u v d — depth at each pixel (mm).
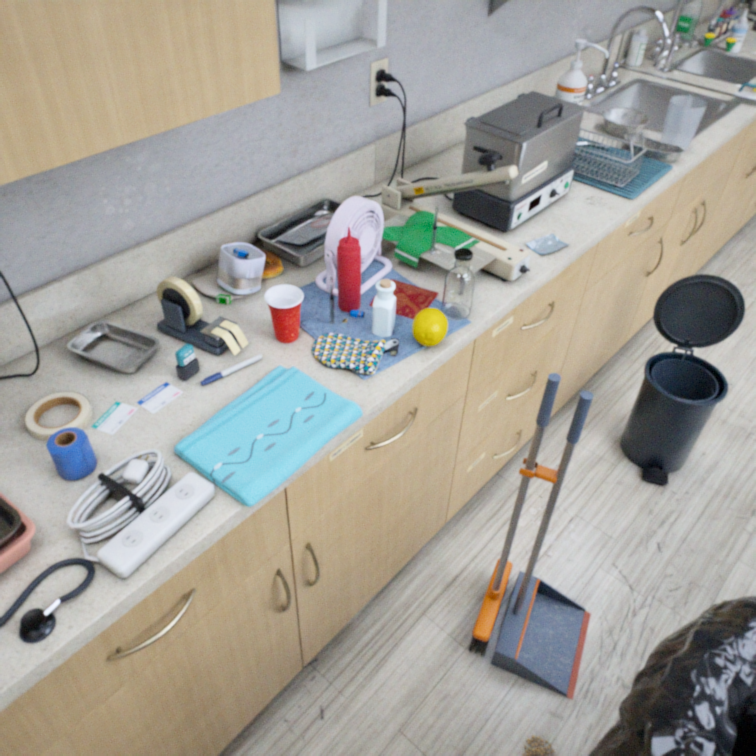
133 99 981
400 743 1709
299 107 1668
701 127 2384
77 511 1110
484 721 1754
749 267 3413
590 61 2682
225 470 1155
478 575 2068
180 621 1194
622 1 2691
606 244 2001
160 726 1320
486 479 2207
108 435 1236
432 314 1409
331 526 1481
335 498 1431
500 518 2228
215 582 1222
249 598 1349
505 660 1821
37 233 1314
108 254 1454
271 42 1116
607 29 2706
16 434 1233
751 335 2997
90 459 1154
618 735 971
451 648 1895
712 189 2666
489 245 1649
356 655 1873
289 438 1213
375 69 1803
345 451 1365
